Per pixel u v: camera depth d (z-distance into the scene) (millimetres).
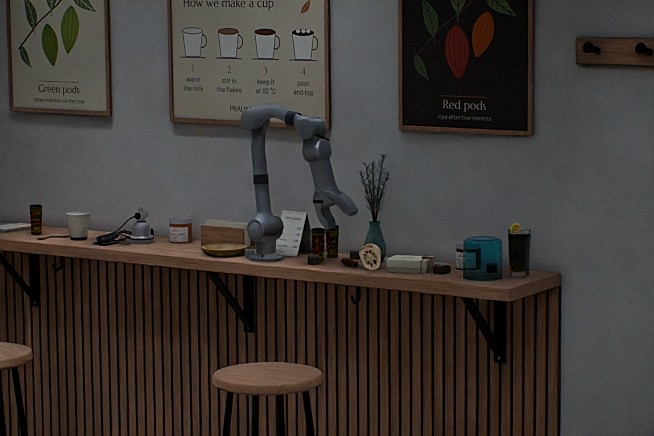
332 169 6305
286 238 6290
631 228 5741
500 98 5924
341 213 6305
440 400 6159
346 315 6327
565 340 5906
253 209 6499
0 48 7044
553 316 5901
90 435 6999
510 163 5940
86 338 6955
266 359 6529
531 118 5867
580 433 5914
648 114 5669
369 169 6226
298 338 6438
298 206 6396
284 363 5992
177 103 6615
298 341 6440
